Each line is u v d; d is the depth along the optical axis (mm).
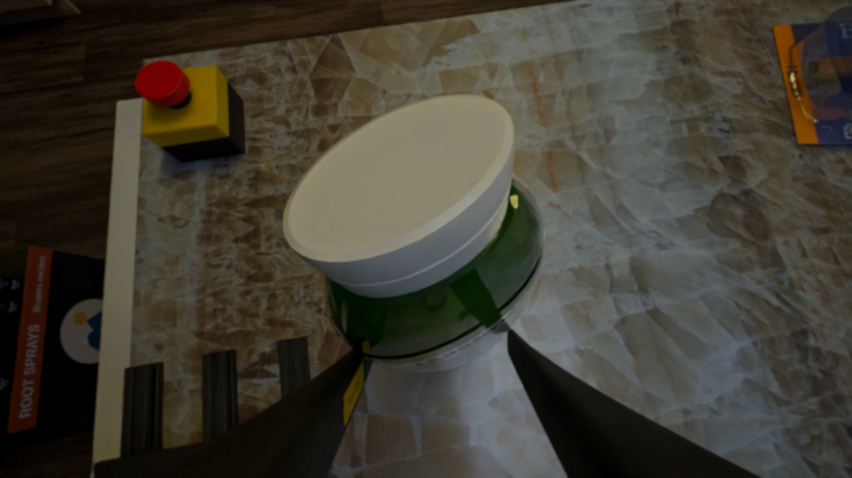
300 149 344
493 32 382
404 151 58
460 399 283
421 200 53
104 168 1164
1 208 1126
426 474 269
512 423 279
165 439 275
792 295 306
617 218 325
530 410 281
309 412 88
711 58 373
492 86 364
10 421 653
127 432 259
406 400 283
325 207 56
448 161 55
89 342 837
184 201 329
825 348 294
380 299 161
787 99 360
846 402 283
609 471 67
